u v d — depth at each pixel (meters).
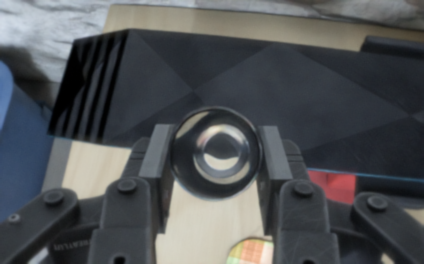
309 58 0.225
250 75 0.226
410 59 0.218
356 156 0.205
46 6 0.450
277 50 0.229
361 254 0.090
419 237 0.078
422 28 0.373
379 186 0.207
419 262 0.072
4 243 0.076
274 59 0.227
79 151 0.373
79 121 0.235
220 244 0.333
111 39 0.248
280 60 0.227
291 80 0.222
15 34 0.539
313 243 0.071
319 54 0.225
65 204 0.089
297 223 0.084
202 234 0.338
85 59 0.251
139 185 0.097
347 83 0.218
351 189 0.313
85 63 0.250
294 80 0.222
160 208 0.107
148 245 0.071
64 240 0.089
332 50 0.225
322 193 0.094
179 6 0.414
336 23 0.385
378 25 0.385
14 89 0.540
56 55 0.598
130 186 0.094
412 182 0.205
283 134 0.213
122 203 0.090
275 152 0.115
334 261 0.067
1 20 0.500
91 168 0.366
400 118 0.209
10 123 0.531
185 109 0.223
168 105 0.225
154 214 0.101
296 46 0.228
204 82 0.227
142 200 0.091
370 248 0.088
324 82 0.220
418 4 0.338
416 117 0.208
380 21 0.378
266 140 0.122
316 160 0.207
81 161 0.370
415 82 0.214
